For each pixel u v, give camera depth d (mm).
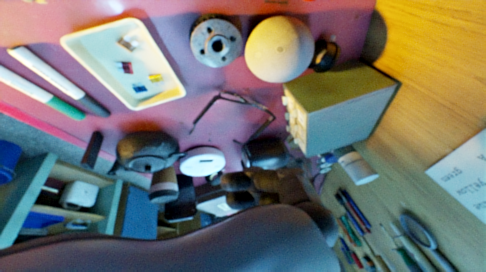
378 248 680
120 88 277
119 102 307
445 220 330
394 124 349
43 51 225
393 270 635
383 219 549
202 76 306
